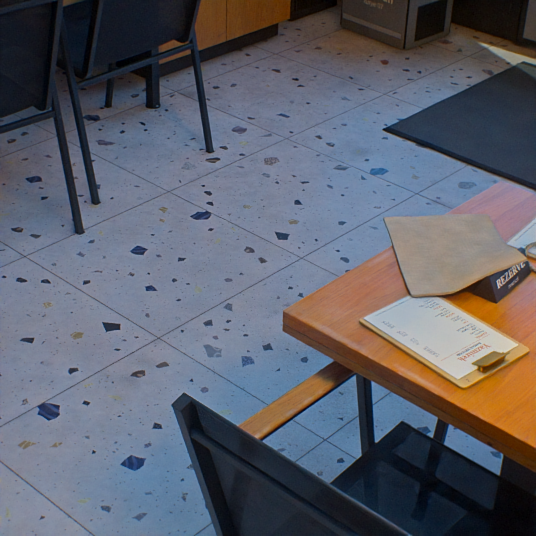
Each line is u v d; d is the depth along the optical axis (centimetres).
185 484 261.9
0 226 359.9
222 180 390.9
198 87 399.2
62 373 296.1
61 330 312.5
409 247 209.4
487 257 203.3
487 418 168.7
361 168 401.7
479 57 496.1
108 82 433.0
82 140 364.8
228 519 174.0
